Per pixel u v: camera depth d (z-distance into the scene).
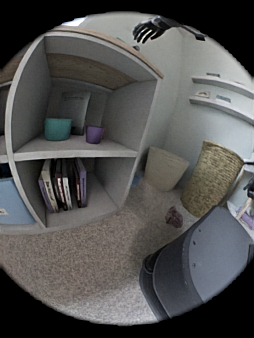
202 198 0.429
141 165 0.950
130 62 0.120
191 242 0.103
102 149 0.208
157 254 0.166
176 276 0.056
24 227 0.138
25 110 0.093
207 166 0.409
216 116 0.475
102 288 0.101
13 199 0.108
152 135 0.841
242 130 0.273
